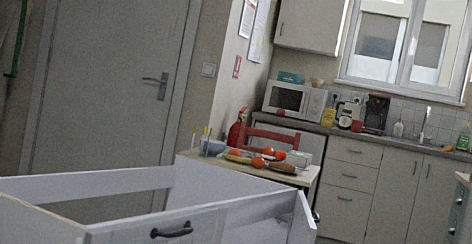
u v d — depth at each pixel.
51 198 1.643
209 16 3.340
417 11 4.792
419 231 4.218
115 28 3.472
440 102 4.681
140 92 3.451
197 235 1.385
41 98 3.594
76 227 1.076
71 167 3.566
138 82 3.451
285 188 1.942
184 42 3.366
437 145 4.715
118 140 3.492
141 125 3.456
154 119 3.437
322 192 4.364
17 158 3.644
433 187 4.187
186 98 3.387
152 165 3.449
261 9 4.088
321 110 4.494
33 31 3.591
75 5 3.525
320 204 4.370
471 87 4.651
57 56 3.562
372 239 4.294
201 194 2.104
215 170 2.077
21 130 3.631
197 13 3.343
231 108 3.862
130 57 3.457
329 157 4.344
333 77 4.889
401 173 4.233
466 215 1.495
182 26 3.380
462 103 4.642
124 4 3.455
